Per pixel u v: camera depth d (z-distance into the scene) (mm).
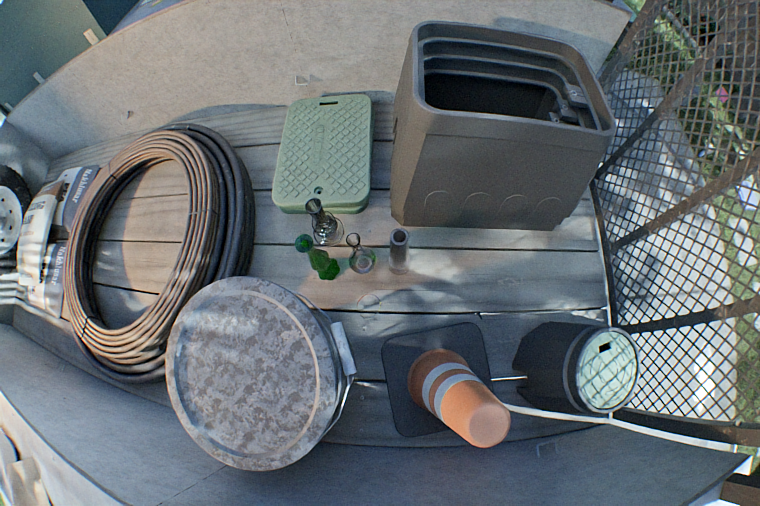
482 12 654
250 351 409
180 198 905
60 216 812
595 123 554
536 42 605
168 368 388
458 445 685
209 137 902
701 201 445
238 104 988
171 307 648
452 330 759
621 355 501
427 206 748
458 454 630
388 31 736
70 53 505
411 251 847
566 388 515
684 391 1078
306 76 893
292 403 388
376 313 792
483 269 831
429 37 626
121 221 880
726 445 907
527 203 719
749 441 211
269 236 861
